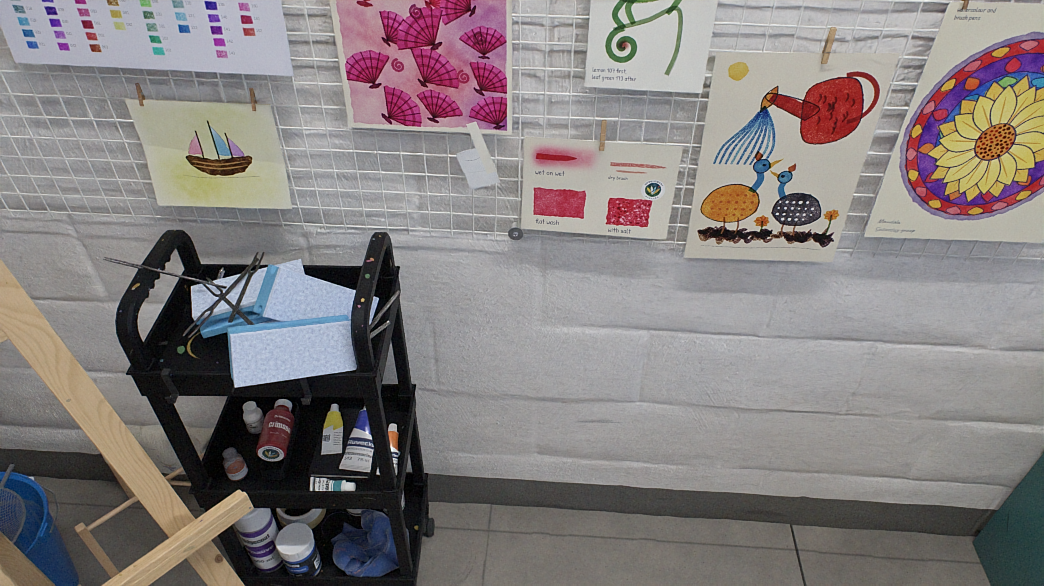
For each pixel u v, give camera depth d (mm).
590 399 1447
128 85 1054
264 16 933
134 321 973
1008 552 1536
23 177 1175
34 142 1100
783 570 1611
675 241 1150
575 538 1662
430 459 1618
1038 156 1007
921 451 1490
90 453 1682
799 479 1577
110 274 1305
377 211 1172
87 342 1427
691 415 1461
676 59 939
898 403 1396
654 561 1623
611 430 1508
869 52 953
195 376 1010
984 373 1329
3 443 1679
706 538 1666
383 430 1096
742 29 945
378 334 1131
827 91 965
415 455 1478
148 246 1256
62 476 1755
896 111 1004
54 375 829
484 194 1140
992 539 1592
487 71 972
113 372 1488
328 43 991
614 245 1191
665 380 1397
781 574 1604
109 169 1155
